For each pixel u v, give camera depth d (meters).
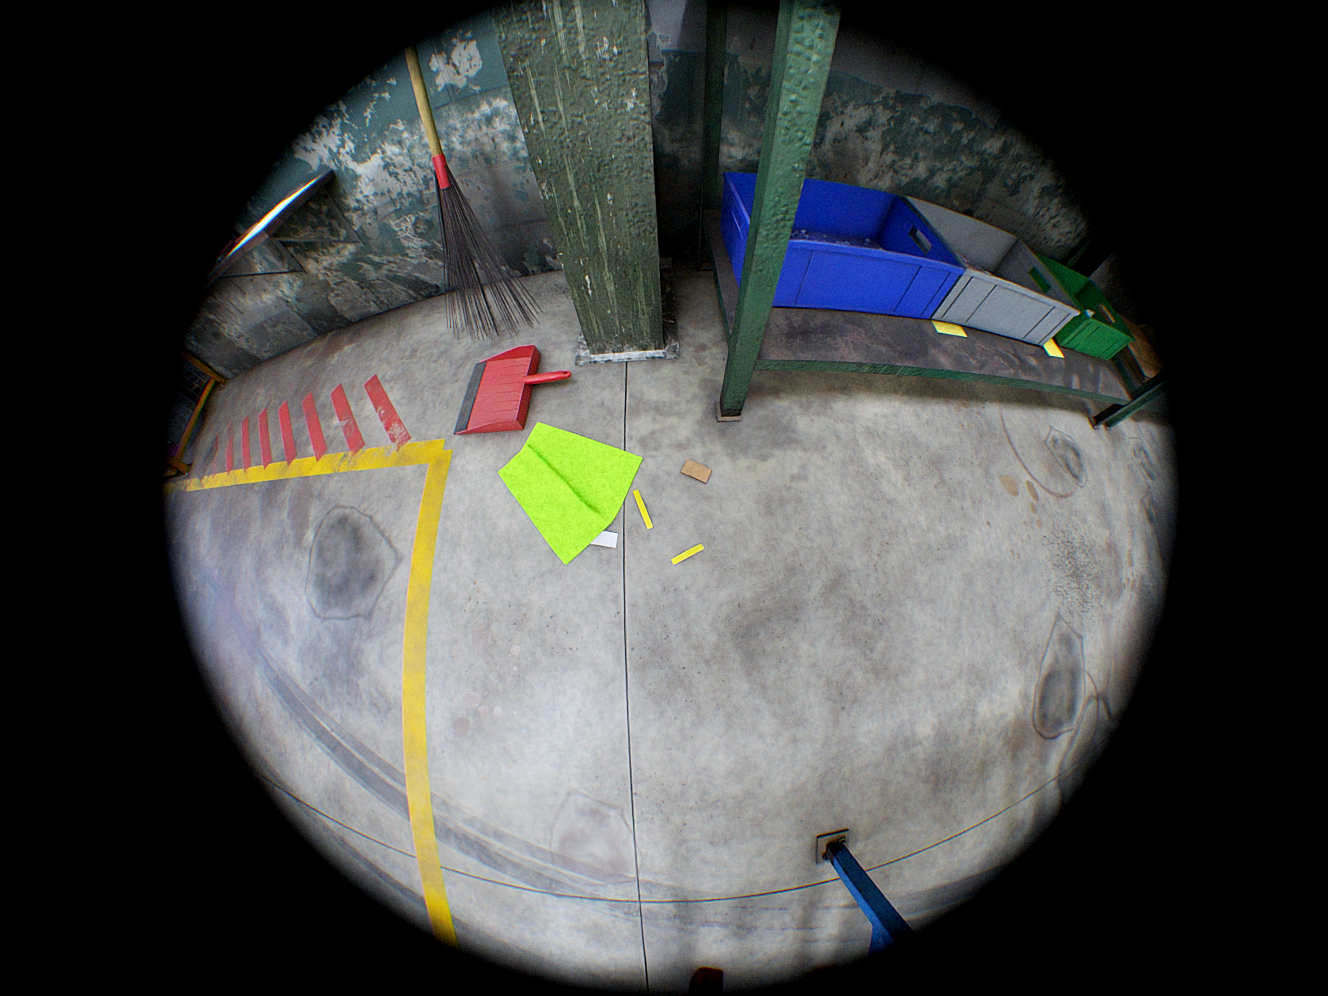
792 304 0.628
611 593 0.640
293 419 0.853
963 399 0.801
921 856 0.388
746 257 0.420
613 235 0.536
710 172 0.712
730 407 0.737
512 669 0.584
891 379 0.822
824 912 0.362
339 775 0.455
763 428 0.767
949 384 0.820
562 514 0.699
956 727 0.498
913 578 0.628
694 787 0.498
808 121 0.222
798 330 0.623
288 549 0.670
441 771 0.493
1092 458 0.722
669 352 0.843
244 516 0.711
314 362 0.959
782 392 0.804
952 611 0.594
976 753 0.467
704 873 0.424
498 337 0.908
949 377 0.615
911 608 0.605
